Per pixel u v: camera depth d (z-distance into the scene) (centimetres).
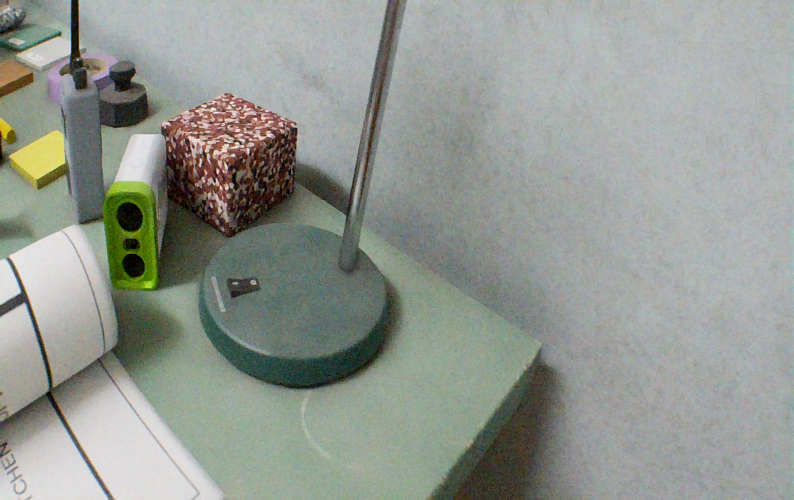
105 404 33.6
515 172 49.6
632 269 45.3
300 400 38.3
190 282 45.0
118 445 31.6
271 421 36.4
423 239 57.7
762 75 34.7
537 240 50.1
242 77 67.6
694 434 45.3
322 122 61.5
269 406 37.3
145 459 31.5
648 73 40.2
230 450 33.8
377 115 40.8
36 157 52.4
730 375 42.0
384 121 56.5
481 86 49.2
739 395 41.8
